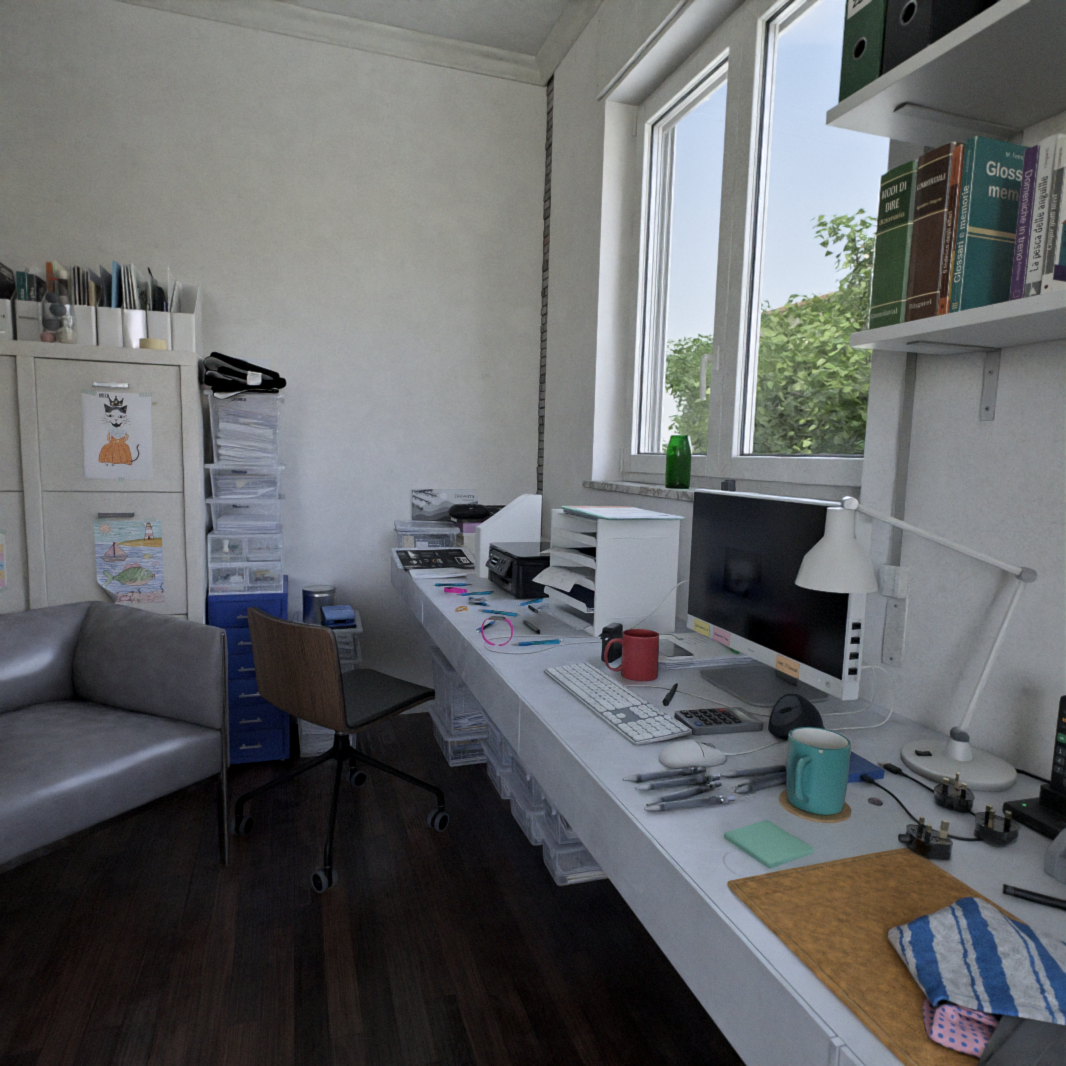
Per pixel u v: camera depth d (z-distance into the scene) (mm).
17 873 2071
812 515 1326
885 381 1411
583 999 1645
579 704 1397
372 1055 1479
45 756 1755
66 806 1711
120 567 2520
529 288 3355
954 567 1269
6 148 2667
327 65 2974
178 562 2578
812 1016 628
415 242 3168
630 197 2709
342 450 3175
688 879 826
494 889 2050
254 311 2996
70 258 2770
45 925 1852
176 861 2149
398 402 3227
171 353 2484
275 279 3007
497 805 2540
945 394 1282
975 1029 602
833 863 859
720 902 785
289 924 1878
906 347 1197
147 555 2542
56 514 2440
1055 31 882
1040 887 829
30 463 2392
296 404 3091
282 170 2967
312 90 2967
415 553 3039
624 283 2743
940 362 1291
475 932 1865
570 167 2972
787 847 887
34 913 1898
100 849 2203
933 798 1042
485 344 3321
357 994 1643
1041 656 1124
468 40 3062
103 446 2459
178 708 2050
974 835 933
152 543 2543
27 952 1753
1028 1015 599
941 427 1291
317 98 2976
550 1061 1475
